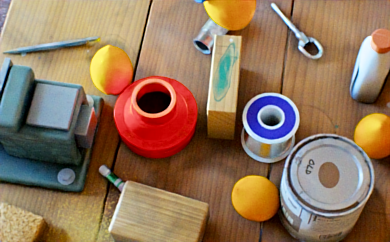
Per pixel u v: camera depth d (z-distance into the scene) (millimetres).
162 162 1145
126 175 1137
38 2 1267
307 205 987
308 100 1182
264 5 1255
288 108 1100
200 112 1178
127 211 1053
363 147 1095
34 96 1062
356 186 997
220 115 1089
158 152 1133
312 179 1002
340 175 1003
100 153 1153
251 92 1190
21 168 1126
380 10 1246
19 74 1056
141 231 1042
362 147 1097
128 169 1141
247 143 1139
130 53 1223
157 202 1056
